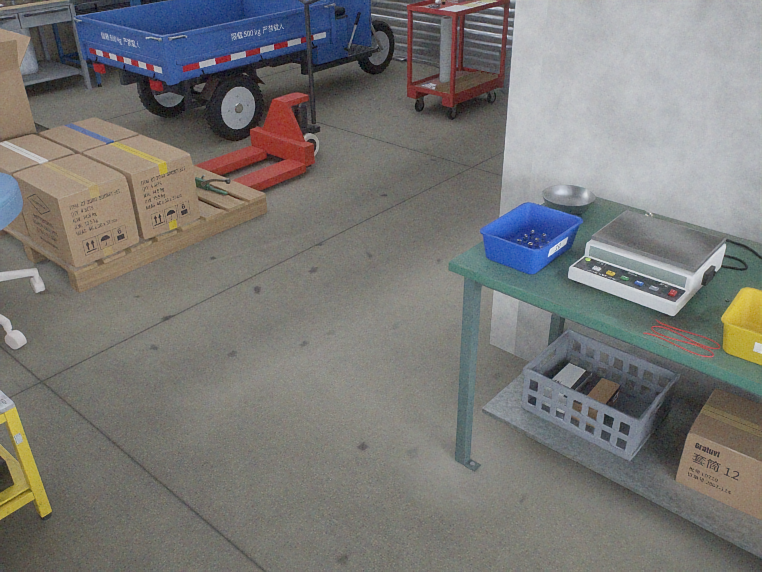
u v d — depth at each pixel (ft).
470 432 8.051
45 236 11.785
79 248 11.386
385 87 21.414
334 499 7.812
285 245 12.882
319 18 17.977
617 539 7.310
